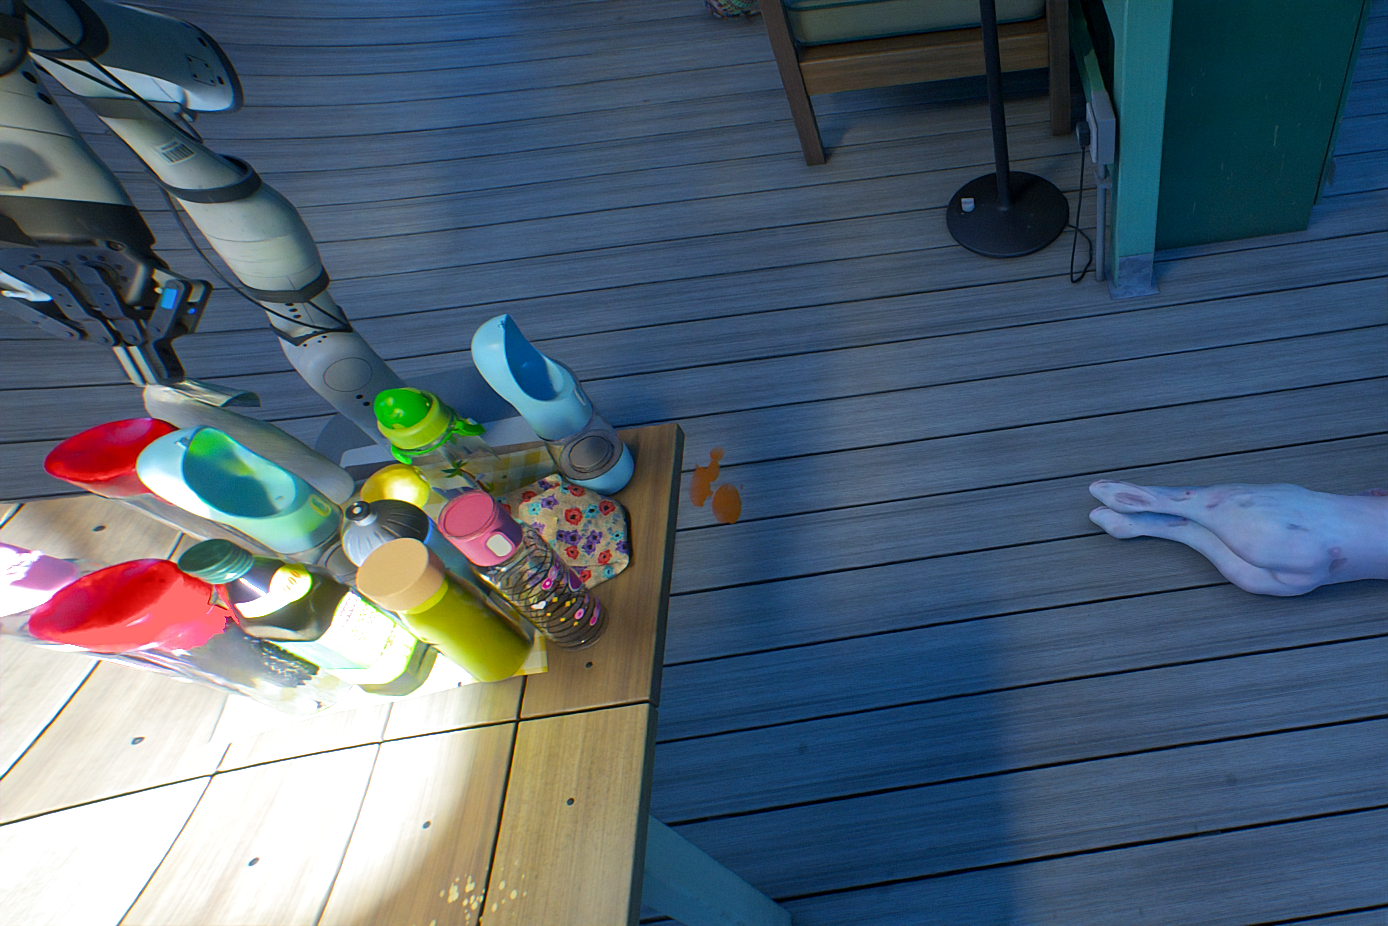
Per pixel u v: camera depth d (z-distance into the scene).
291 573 0.855
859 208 2.504
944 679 1.767
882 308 2.301
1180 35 1.906
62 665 1.050
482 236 2.502
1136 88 1.856
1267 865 1.567
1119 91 1.885
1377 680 1.733
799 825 1.634
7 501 2.083
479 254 2.464
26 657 1.058
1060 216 2.430
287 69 2.929
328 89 2.879
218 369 2.272
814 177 2.580
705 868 1.197
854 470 2.038
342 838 0.929
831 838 1.620
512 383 0.956
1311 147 2.177
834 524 1.965
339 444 1.756
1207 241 2.368
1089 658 1.778
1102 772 1.661
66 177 0.921
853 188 2.549
